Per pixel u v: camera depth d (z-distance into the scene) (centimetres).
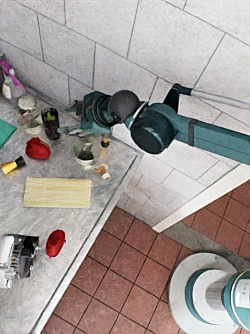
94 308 165.4
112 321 164.1
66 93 103.1
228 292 127.3
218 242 195.6
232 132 56.3
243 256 194.5
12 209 94.0
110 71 80.9
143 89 80.1
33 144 97.2
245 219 206.5
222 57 59.1
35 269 87.7
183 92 61.7
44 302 84.4
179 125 62.5
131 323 165.4
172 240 190.4
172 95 63.5
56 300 84.4
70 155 105.8
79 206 97.4
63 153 105.6
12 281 85.1
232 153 59.3
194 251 189.8
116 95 64.6
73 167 104.0
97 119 71.1
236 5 48.8
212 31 55.3
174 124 63.2
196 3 52.1
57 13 72.0
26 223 93.0
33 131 104.7
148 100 83.0
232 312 122.4
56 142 107.0
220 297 145.4
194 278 170.7
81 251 91.5
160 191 134.2
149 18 60.1
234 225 203.0
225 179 95.0
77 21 71.1
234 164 87.7
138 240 186.4
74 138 109.0
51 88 105.6
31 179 98.1
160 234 190.7
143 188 142.0
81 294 167.3
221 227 200.6
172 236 191.4
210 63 61.9
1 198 94.9
